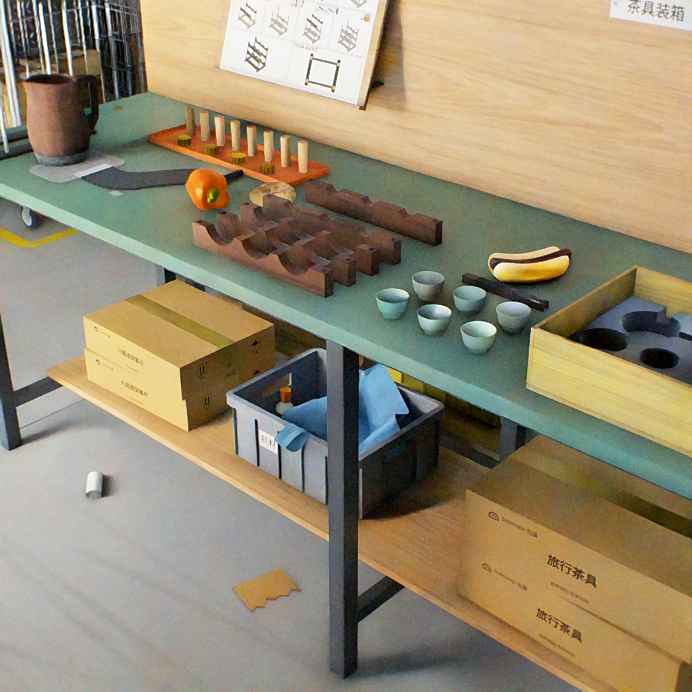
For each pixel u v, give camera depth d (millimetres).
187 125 2570
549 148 2129
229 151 2487
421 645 2265
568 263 1887
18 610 2356
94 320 2781
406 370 1685
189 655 2241
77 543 2551
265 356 2779
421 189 2290
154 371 2654
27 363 3281
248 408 2446
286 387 2556
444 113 2273
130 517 2636
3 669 2208
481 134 2228
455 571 2221
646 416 1467
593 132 2051
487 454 2608
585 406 1531
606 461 1483
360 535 2321
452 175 2316
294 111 2570
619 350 1647
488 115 2199
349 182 2326
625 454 1457
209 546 2542
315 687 2166
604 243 2047
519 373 1631
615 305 1709
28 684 2173
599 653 1943
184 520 2626
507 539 2000
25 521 2623
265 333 2750
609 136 2031
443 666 2214
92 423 2995
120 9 4489
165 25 2775
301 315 1809
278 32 2422
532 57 2083
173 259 1999
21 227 4186
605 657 1936
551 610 1992
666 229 2020
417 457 2432
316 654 2243
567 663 2001
